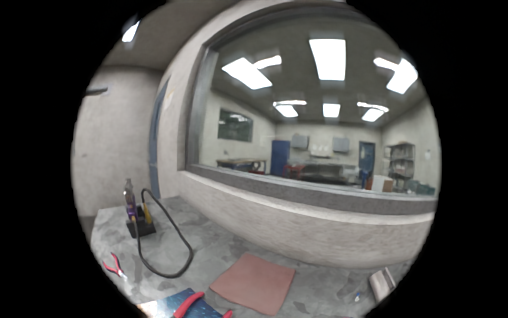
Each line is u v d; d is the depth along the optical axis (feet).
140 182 5.051
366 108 7.918
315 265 0.684
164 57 3.415
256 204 1.006
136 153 4.707
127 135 3.936
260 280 0.572
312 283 0.495
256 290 0.477
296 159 17.805
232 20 1.069
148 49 1.969
